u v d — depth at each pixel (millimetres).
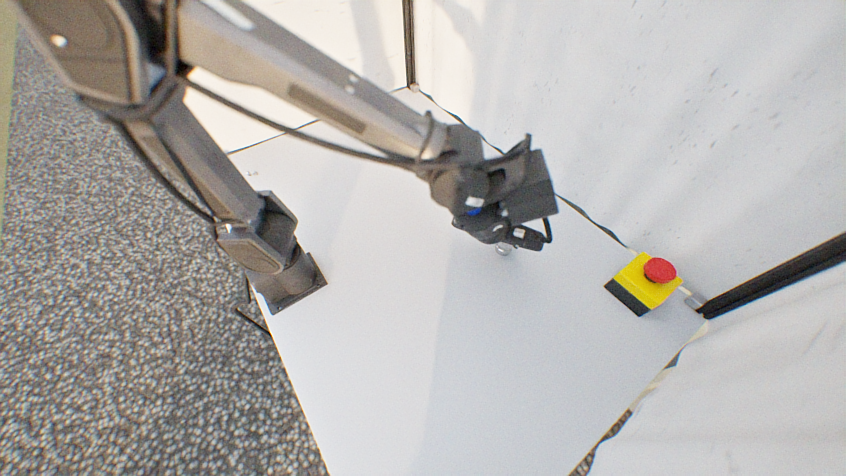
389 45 777
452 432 393
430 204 620
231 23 189
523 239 408
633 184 493
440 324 475
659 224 489
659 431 321
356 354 450
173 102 254
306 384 427
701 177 409
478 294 504
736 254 420
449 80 745
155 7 177
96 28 170
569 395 416
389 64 813
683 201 443
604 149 507
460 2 604
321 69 221
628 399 413
